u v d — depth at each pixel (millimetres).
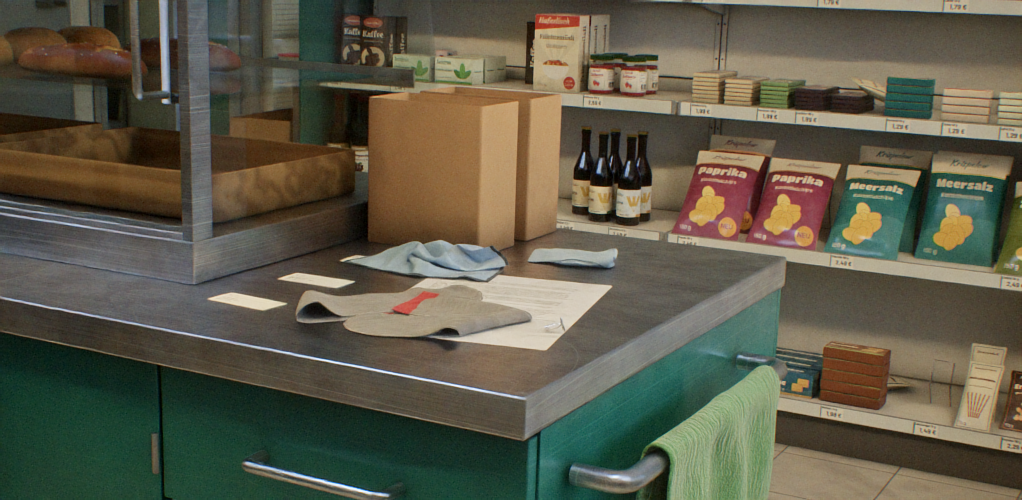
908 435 3640
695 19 4075
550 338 1396
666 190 4226
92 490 1525
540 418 1236
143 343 1414
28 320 1490
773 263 1780
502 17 4380
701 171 3912
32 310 1484
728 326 1667
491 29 4408
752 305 1737
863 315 4006
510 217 1821
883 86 3665
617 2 4183
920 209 3867
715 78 3788
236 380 1364
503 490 1260
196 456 1438
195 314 1454
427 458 1295
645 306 1537
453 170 1756
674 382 1533
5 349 1548
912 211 3697
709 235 3823
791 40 3949
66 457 1535
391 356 1320
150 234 1595
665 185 4224
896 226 3614
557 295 1576
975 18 3698
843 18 3866
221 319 1437
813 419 3759
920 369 3956
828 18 3886
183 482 1455
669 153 4198
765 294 1764
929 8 3478
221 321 1429
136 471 1486
